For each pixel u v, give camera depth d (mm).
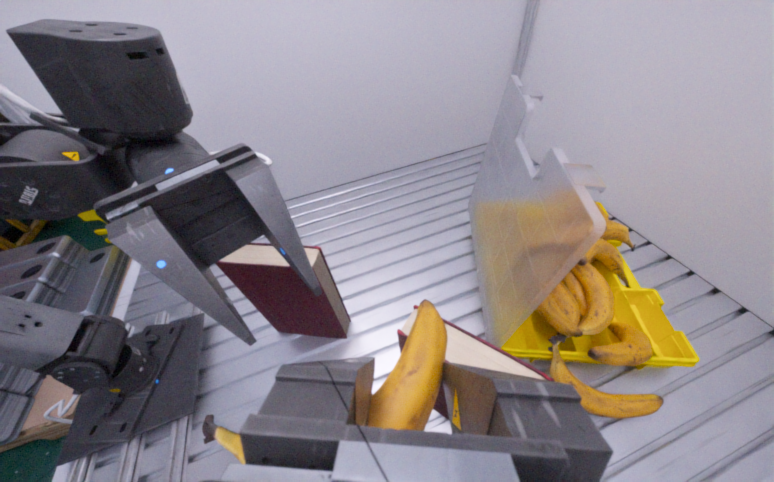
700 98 459
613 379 434
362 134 763
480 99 816
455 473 59
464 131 874
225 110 613
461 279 582
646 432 387
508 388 83
